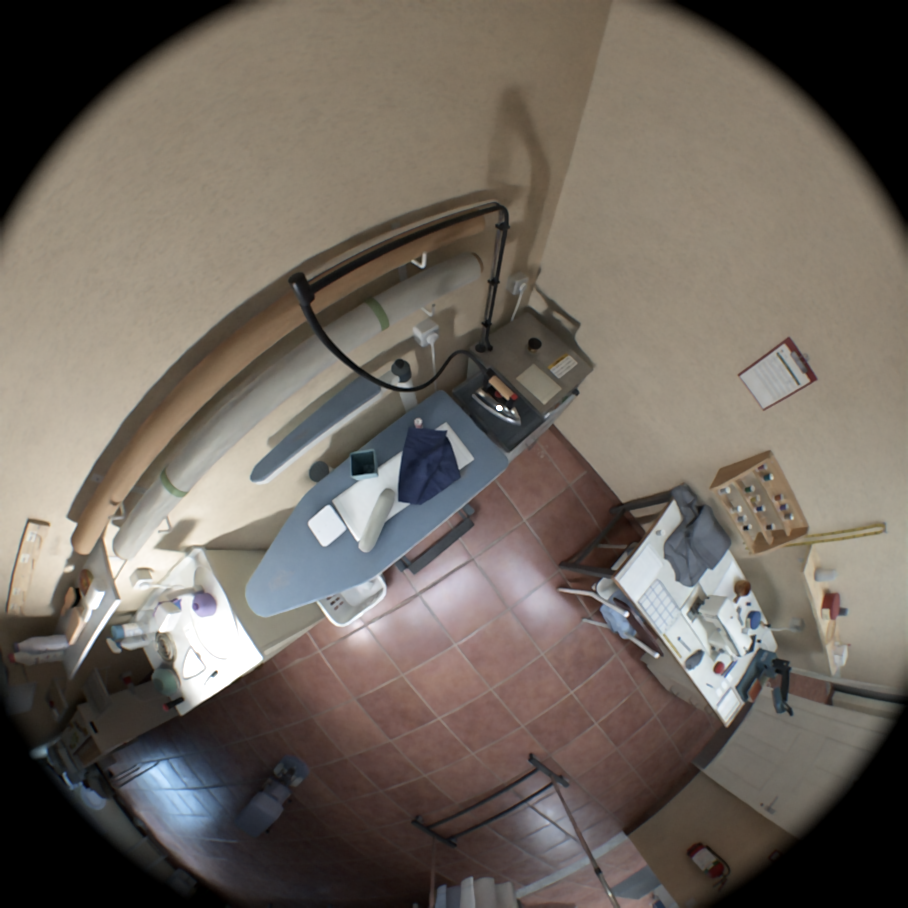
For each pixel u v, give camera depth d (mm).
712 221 407
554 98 333
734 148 197
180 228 231
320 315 624
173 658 738
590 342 1170
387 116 276
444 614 1658
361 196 417
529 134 436
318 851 882
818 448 458
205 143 146
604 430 1499
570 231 822
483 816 1154
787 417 537
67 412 230
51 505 251
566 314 1169
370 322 638
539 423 1056
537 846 992
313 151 274
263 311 458
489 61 208
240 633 828
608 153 470
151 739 1036
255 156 220
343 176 354
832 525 459
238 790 1048
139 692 1005
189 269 299
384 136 315
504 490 1880
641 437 1273
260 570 868
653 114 272
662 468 1259
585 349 1227
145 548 639
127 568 597
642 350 958
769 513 753
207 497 778
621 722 1393
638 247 667
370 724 1415
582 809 1128
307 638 1576
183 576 870
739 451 790
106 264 164
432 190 496
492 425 1046
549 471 1918
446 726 1431
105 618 372
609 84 262
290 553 891
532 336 1245
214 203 242
